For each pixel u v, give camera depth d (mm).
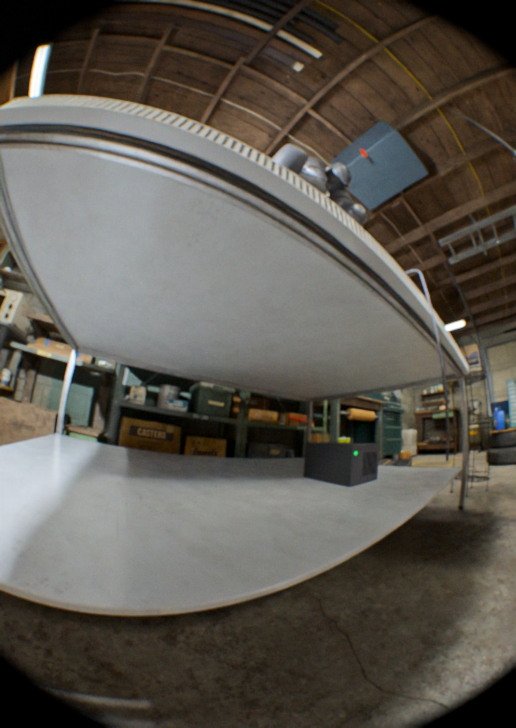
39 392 1201
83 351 1055
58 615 113
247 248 393
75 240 332
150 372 1769
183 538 286
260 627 251
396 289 426
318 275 451
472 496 857
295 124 1155
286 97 917
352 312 575
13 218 208
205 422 1949
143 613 109
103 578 133
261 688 95
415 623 185
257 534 341
